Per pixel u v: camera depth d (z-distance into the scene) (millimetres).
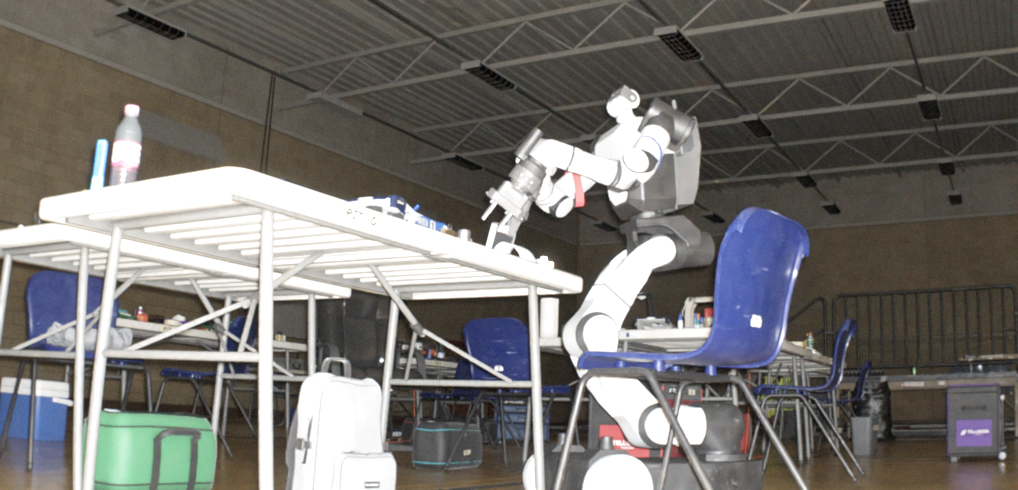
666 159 2980
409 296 3214
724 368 7374
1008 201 24608
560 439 3010
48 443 4668
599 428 3993
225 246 2424
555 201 3150
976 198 25108
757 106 21333
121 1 15891
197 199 1884
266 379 1803
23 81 14046
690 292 29146
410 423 8165
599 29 17437
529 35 17980
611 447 2673
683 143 2881
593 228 31294
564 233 30706
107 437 2625
